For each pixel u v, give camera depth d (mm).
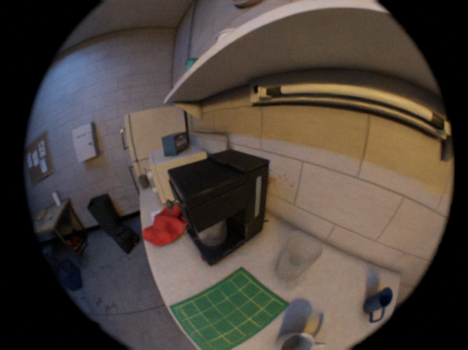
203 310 179
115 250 840
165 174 623
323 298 168
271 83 358
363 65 115
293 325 111
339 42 89
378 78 109
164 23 766
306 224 455
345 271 227
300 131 390
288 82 313
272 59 230
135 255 911
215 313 174
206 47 625
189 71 314
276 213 582
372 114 186
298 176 443
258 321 147
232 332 112
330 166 337
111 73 737
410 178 108
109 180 1167
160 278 256
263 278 296
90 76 487
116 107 1009
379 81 111
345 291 152
